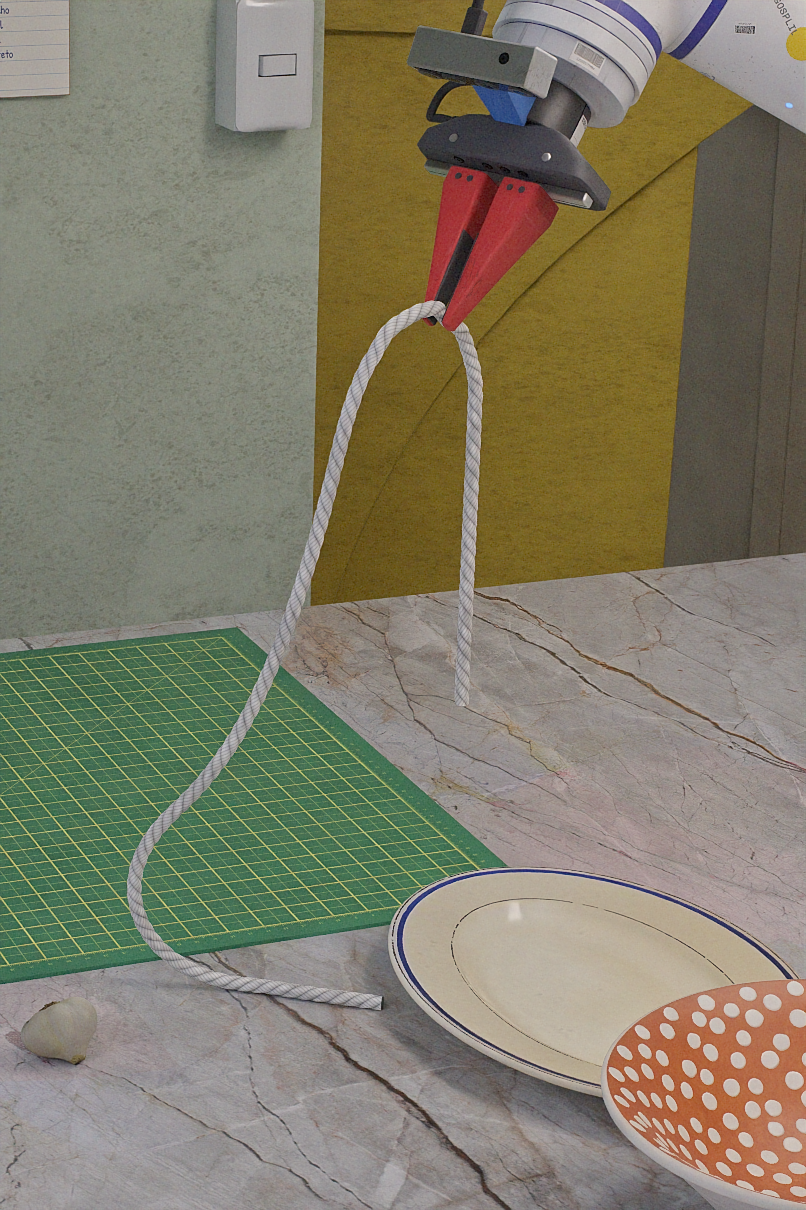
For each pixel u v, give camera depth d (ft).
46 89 9.033
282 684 8.340
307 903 6.997
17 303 9.222
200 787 6.384
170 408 9.546
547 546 11.210
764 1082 5.886
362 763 7.816
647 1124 5.525
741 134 13.493
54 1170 5.833
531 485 11.131
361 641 8.719
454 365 10.901
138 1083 6.174
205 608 9.810
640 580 9.323
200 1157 5.898
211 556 9.763
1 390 9.284
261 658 8.530
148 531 9.640
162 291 9.416
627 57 6.189
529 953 6.745
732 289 13.701
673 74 10.640
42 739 7.900
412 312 6.106
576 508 11.174
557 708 8.263
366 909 6.976
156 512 9.633
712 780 7.811
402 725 8.105
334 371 10.869
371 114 10.591
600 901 6.895
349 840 7.346
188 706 8.159
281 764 7.791
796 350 13.242
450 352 10.884
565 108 6.200
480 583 11.233
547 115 6.185
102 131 9.176
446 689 8.373
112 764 7.754
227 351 9.572
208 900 6.995
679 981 6.628
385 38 10.512
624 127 10.683
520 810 7.582
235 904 6.979
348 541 11.074
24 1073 6.198
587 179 6.100
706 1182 5.258
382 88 10.566
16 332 9.249
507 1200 5.782
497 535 11.180
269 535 9.832
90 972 6.645
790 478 13.398
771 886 7.196
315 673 8.459
